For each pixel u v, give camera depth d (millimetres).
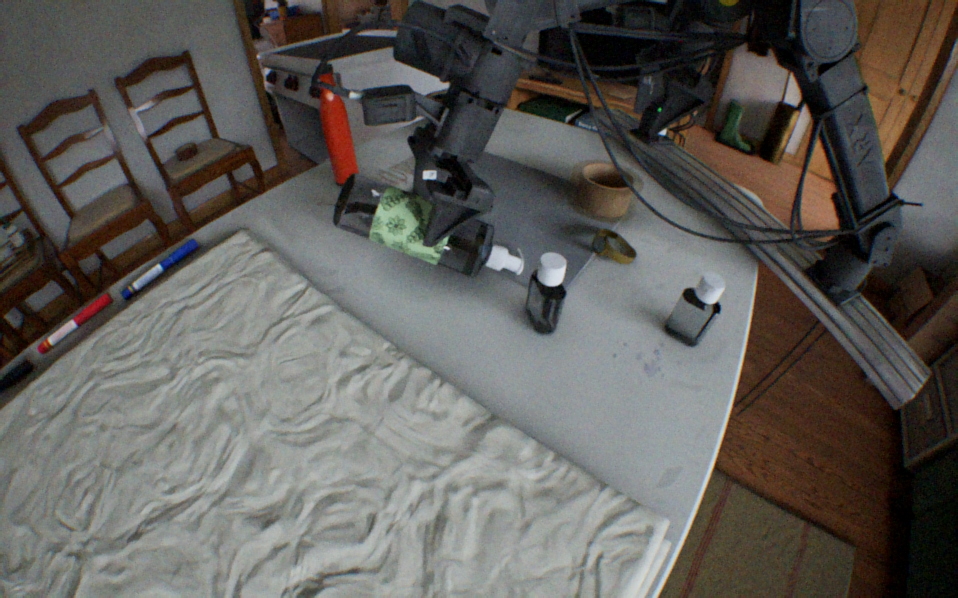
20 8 732
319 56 1470
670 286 407
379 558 205
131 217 1214
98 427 260
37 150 1034
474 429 274
